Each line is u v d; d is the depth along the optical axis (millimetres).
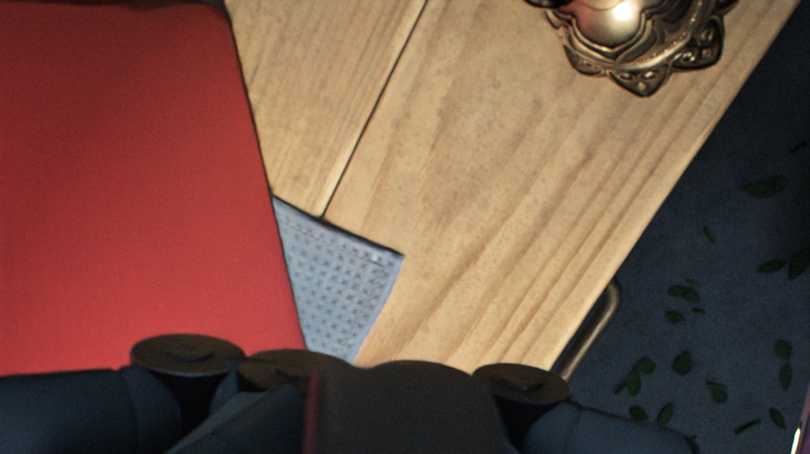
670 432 141
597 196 450
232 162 453
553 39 428
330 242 493
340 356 518
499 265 476
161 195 403
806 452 397
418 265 488
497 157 455
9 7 332
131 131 386
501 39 434
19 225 330
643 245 1353
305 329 518
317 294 508
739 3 403
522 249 470
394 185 474
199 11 435
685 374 1410
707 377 1403
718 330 1371
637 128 433
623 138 437
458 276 484
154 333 395
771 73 1223
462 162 461
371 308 502
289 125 477
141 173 391
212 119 439
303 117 473
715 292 1351
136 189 388
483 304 487
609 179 445
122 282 378
